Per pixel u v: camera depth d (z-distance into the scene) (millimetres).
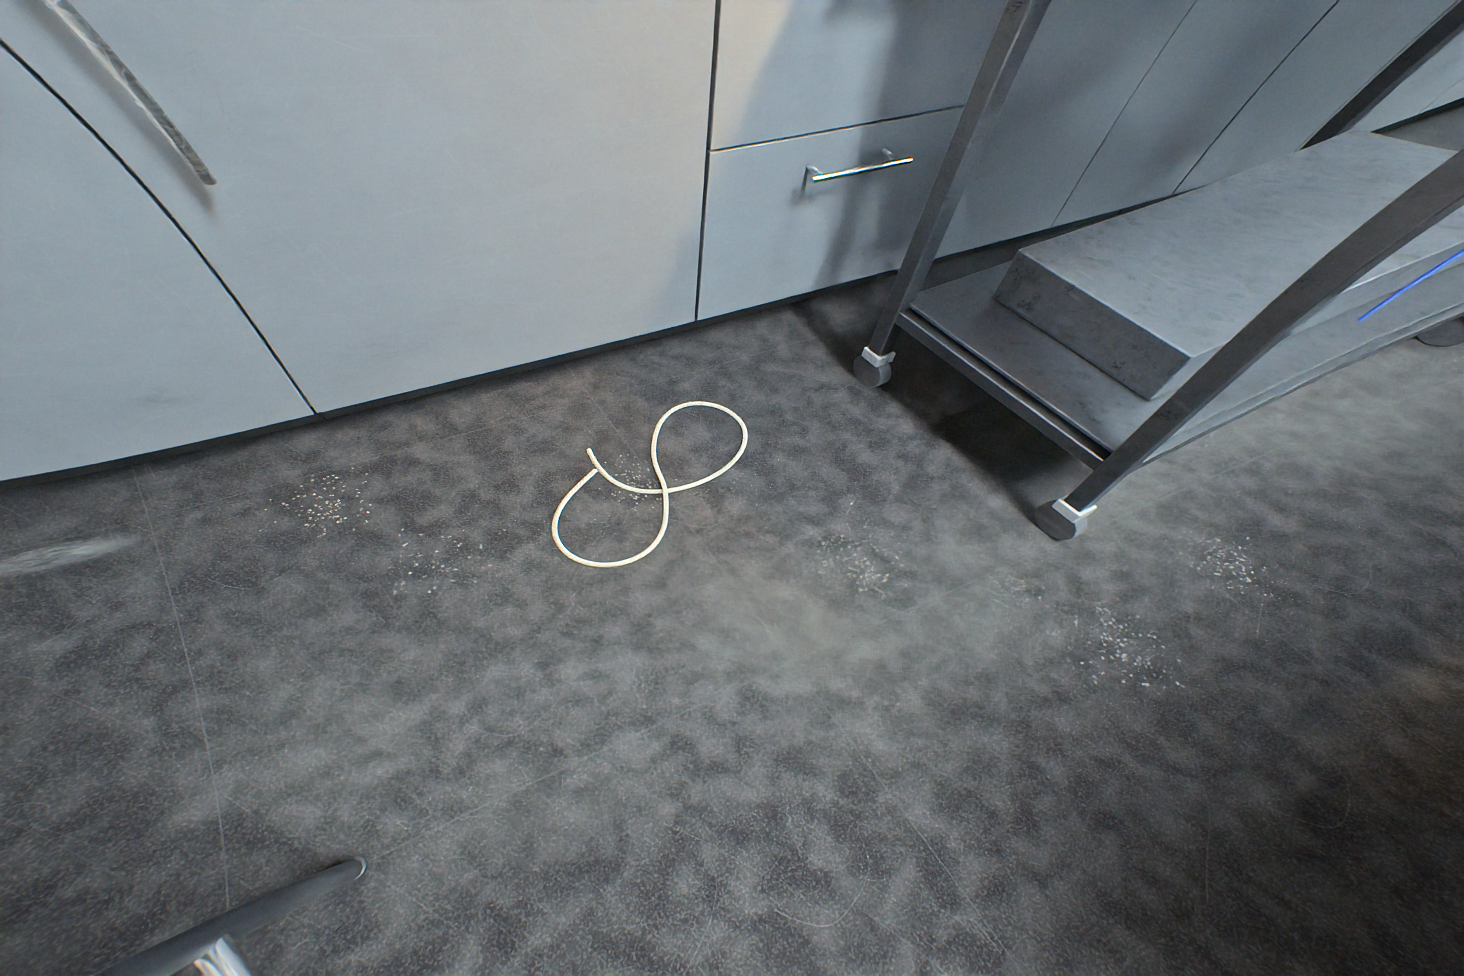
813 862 835
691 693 942
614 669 953
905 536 1127
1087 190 1478
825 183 1129
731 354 1356
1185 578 1123
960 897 828
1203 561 1146
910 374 1362
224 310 868
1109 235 1137
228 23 679
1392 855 913
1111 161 1434
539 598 1008
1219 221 1183
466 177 861
